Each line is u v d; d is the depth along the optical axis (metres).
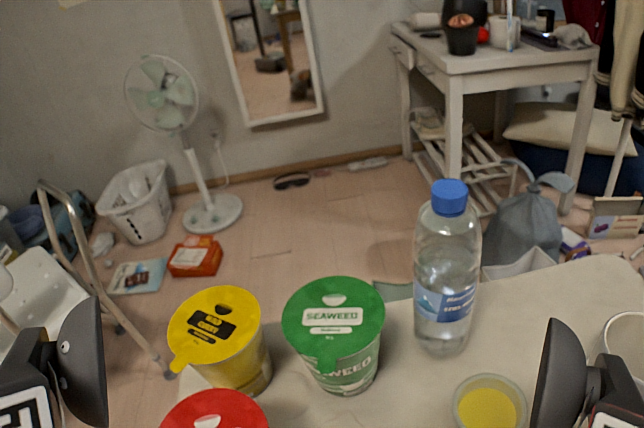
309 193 2.033
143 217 1.771
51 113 1.854
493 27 1.207
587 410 0.089
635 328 0.314
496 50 1.218
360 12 1.762
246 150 2.124
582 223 1.527
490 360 0.398
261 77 1.781
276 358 0.446
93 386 0.085
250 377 0.378
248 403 0.295
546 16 1.313
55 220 1.787
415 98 2.044
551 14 1.305
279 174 2.220
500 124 2.079
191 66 1.826
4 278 0.676
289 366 0.435
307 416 0.381
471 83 1.218
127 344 1.367
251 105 1.855
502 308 0.452
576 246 1.367
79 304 0.099
